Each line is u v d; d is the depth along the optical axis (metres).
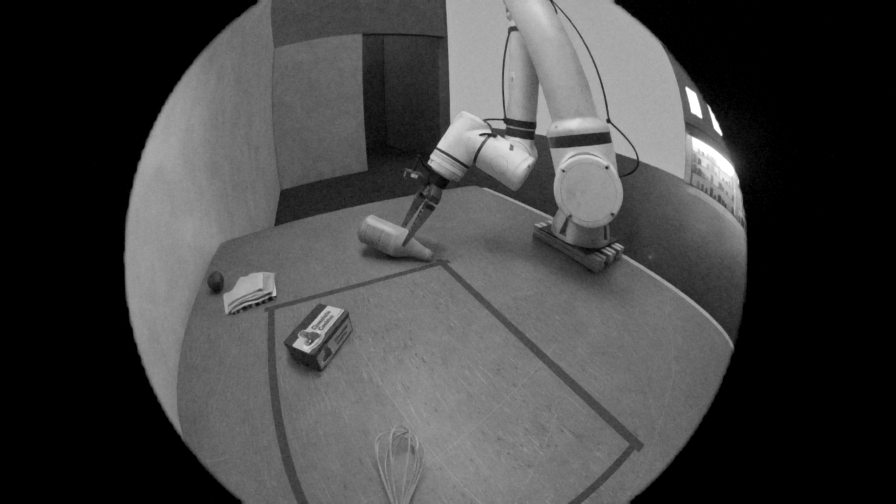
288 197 4.713
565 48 0.397
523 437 0.324
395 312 0.588
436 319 0.567
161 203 0.457
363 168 6.039
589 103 0.445
